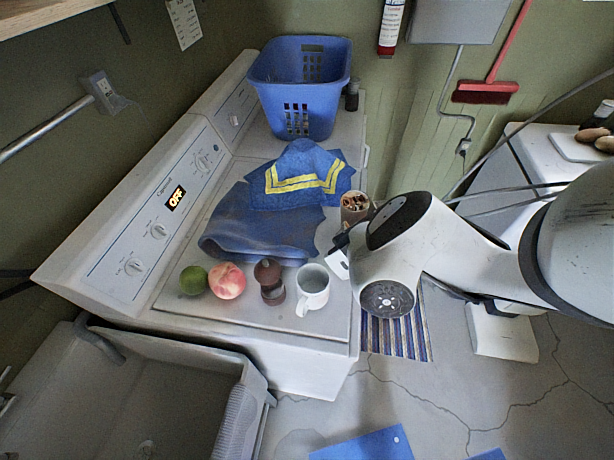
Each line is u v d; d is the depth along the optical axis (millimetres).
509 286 288
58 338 680
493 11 1041
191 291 636
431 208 326
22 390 608
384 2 1143
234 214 806
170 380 891
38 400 598
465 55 1243
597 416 1238
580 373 1349
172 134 863
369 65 1343
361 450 1164
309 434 1214
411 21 1110
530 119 290
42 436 617
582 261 145
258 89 954
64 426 667
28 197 612
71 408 679
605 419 1231
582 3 1052
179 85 1077
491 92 1300
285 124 1047
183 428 808
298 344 600
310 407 1279
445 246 330
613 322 164
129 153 873
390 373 1363
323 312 642
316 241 779
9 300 601
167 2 961
